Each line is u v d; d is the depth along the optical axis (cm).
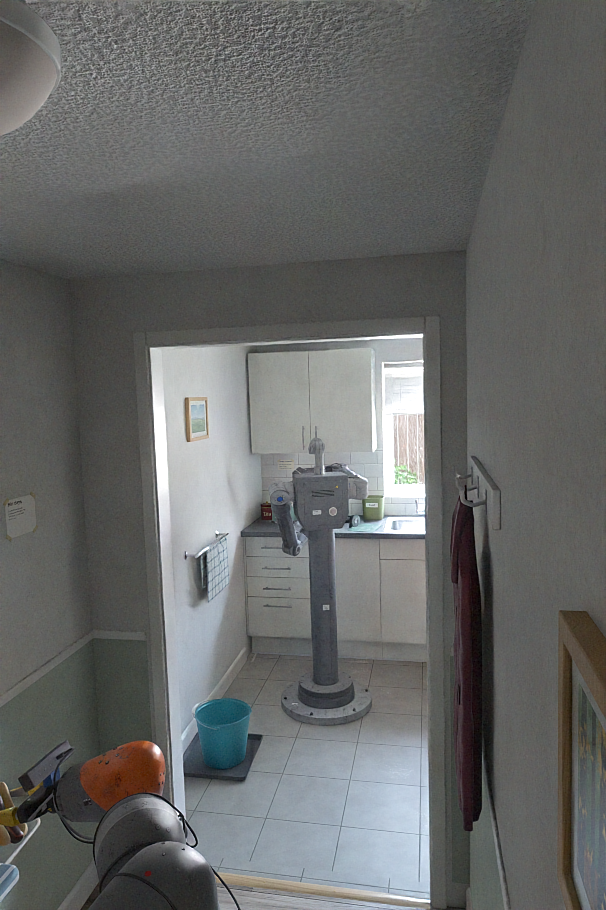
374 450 475.3
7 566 195.7
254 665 435.2
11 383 198.7
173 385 325.8
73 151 113.2
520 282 87.5
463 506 141.2
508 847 109.7
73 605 231.7
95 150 113.1
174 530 324.7
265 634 446.1
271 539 438.3
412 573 421.2
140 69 85.8
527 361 82.3
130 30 76.7
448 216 163.6
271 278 217.2
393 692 389.7
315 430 445.3
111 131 105.3
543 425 71.6
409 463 690.1
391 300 210.0
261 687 402.0
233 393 426.6
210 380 381.6
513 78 91.7
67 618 227.8
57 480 222.7
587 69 50.5
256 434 458.5
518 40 81.7
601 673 41.4
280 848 258.7
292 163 122.5
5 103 75.9
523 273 84.7
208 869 82.2
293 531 382.3
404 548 420.6
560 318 61.8
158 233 171.1
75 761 231.7
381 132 109.2
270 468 492.7
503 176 104.8
